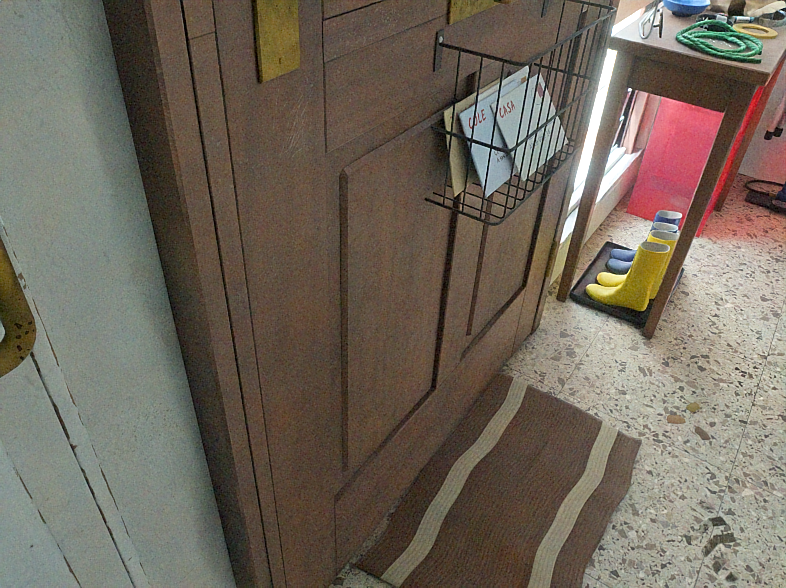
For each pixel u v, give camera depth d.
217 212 0.517
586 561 1.184
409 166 0.777
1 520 0.241
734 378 1.592
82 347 0.518
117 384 0.567
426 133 0.780
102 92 0.445
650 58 1.319
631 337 1.696
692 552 1.217
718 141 1.342
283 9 0.490
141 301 0.553
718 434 1.449
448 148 0.805
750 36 1.327
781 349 1.685
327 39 0.553
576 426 1.439
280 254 0.618
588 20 1.101
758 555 1.217
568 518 1.254
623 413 1.486
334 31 0.556
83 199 0.466
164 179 0.480
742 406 1.519
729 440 1.436
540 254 1.445
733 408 1.513
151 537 0.699
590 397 1.521
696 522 1.269
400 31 0.640
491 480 1.320
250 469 0.723
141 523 0.675
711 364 1.628
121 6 0.407
